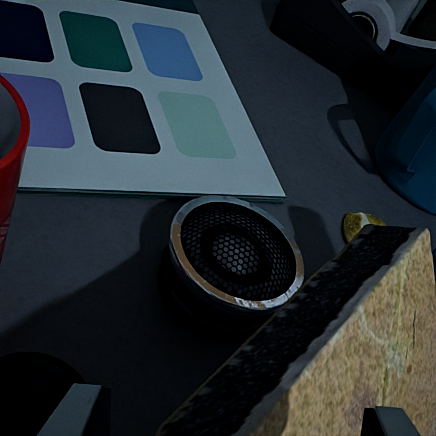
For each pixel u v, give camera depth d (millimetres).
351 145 527
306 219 446
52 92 425
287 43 599
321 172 488
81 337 323
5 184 257
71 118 415
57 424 112
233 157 451
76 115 419
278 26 593
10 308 319
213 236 337
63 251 353
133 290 354
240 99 511
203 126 461
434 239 486
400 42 603
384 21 568
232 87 507
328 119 540
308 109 539
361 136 542
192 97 479
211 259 342
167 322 348
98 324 332
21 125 266
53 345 315
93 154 402
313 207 457
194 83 491
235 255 346
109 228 376
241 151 458
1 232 283
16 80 420
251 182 440
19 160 259
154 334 340
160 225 392
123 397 311
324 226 448
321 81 577
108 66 465
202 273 329
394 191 507
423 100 475
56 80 434
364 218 466
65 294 336
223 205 361
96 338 326
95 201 385
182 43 521
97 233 370
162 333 342
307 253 424
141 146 423
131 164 408
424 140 441
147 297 354
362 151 527
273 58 572
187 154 435
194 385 329
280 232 374
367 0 566
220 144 455
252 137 474
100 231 372
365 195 490
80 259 354
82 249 359
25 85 420
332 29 573
